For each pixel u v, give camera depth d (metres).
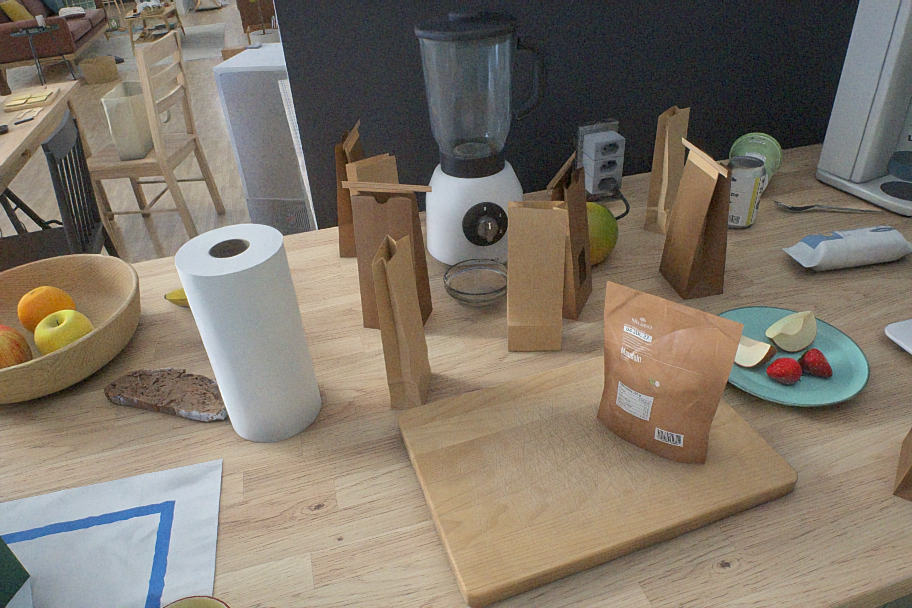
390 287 0.683
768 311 0.860
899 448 0.669
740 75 1.339
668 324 0.588
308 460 0.710
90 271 0.985
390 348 0.726
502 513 0.609
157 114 2.782
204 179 3.327
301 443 0.732
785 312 0.854
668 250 0.958
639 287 0.960
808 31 1.329
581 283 0.956
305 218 2.966
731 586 0.554
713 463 0.643
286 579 0.587
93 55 7.494
